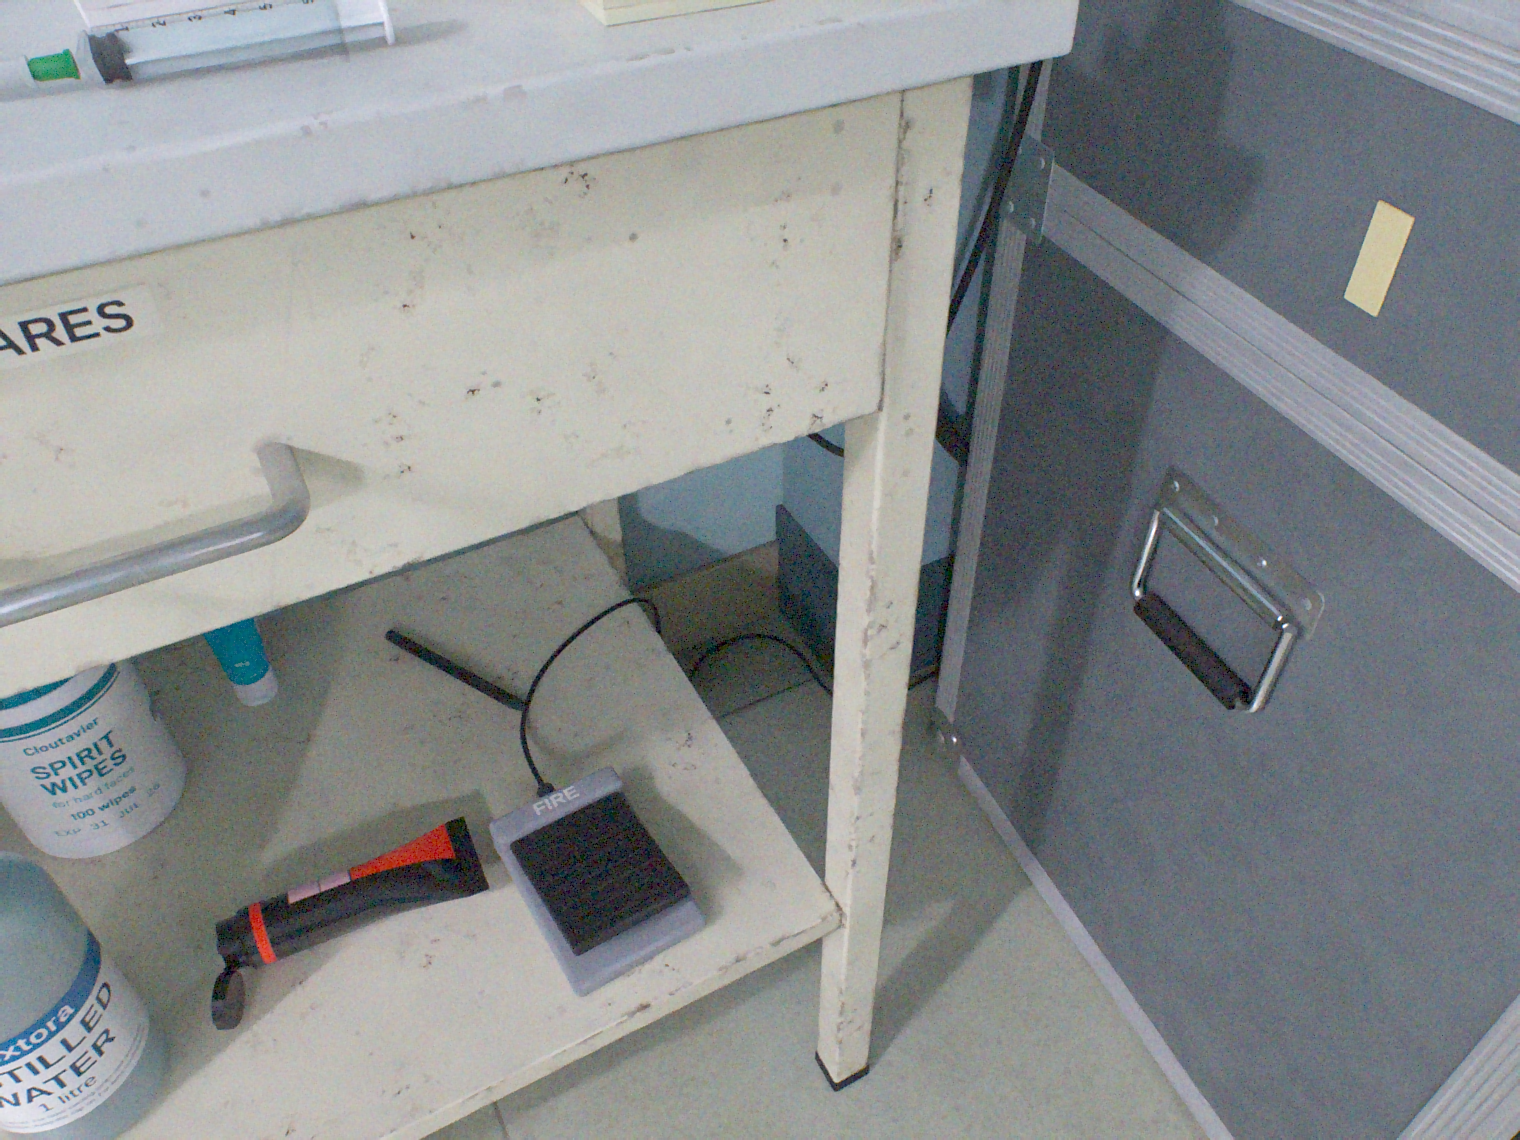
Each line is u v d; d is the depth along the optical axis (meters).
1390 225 0.511
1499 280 0.474
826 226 0.408
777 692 1.217
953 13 0.359
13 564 0.340
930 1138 0.882
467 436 0.388
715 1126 0.890
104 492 0.340
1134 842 0.856
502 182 0.342
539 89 0.311
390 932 0.735
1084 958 0.991
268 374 0.343
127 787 0.758
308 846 0.782
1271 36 0.545
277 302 0.331
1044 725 0.935
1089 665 0.847
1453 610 0.539
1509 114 0.449
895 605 0.569
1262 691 0.658
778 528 1.223
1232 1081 0.822
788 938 0.731
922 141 0.413
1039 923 1.015
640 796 0.811
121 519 0.347
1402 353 0.526
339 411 0.361
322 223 0.325
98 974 0.598
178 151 0.279
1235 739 0.714
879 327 0.449
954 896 1.036
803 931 0.735
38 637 0.357
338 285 0.337
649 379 0.410
